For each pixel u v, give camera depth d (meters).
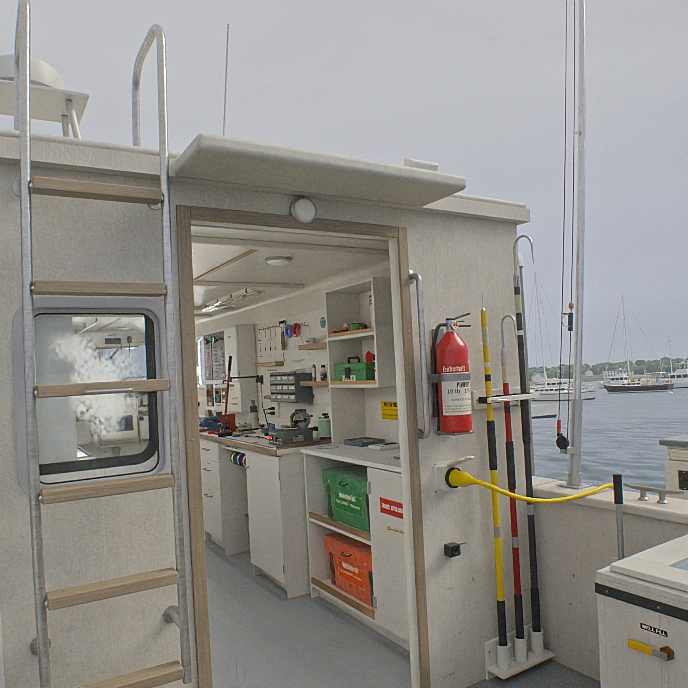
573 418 2.661
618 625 1.675
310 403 4.421
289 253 3.194
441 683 2.368
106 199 1.691
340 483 3.320
